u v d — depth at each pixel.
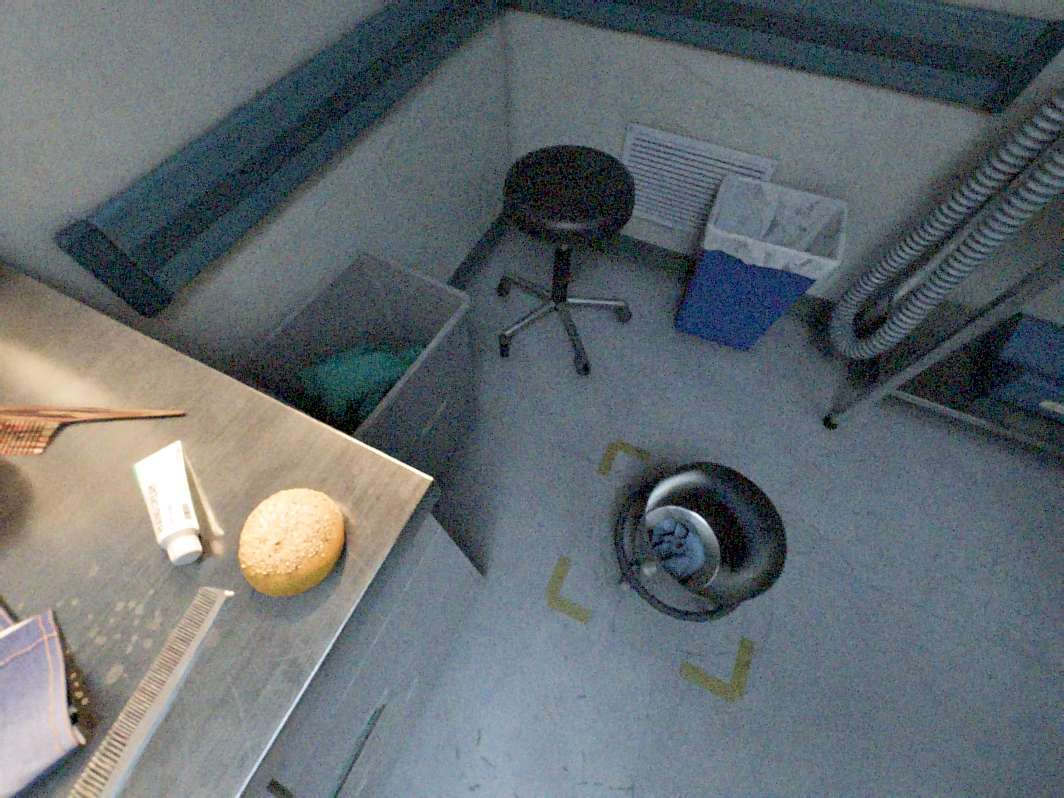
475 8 1.077
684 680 1.056
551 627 1.112
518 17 1.222
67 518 0.337
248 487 0.348
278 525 0.298
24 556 0.324
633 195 1.076
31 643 0.291
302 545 0.295
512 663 1.074
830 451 1.338
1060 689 1.045
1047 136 0.791
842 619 1.118
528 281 1.523
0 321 0.430
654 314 1.596
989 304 0.893
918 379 1.169
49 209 0.539
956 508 1.253
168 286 0.681
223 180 0.691
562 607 1.133
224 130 0.668
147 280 0.648
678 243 1.578
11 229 0.516
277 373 0.907
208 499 0.344
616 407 1.413
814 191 1.242
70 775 0.263
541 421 1.390
